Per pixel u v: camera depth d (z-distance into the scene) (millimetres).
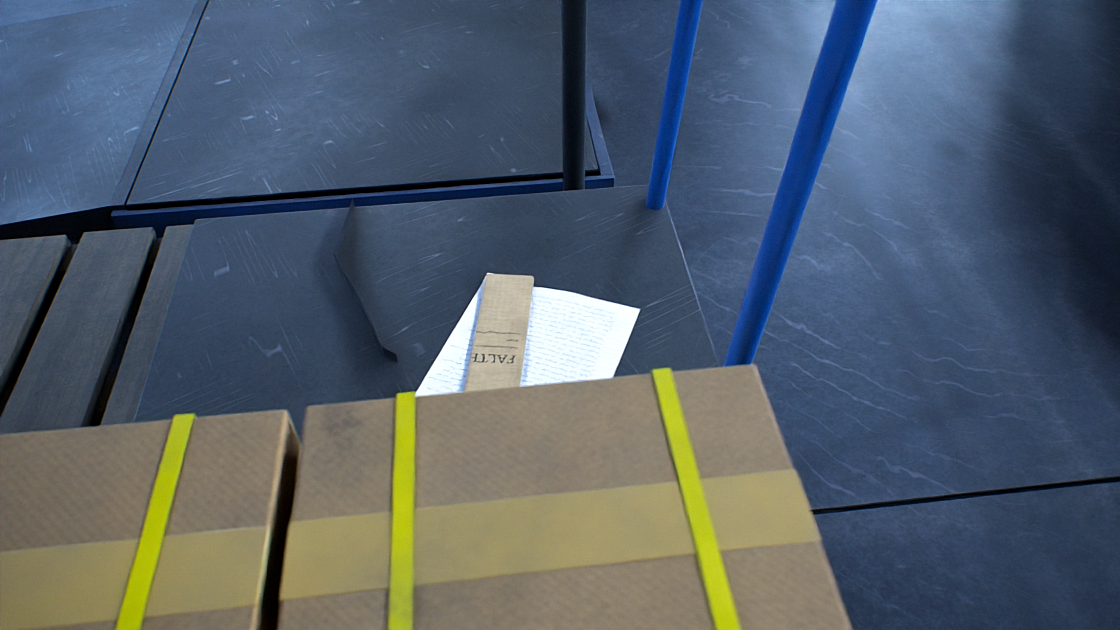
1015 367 1403
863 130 1902
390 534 470
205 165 1694
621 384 546
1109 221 1670
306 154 1719
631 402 535
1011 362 1411
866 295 1526
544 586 448
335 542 467
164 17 2168
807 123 669
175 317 1078
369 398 983
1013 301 1513
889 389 1371
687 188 1754
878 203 1715
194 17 2148
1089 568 1148
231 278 1129
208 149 1733
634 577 451
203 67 1970
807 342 1445
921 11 2310
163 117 1819
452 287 1115
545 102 1853
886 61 2119
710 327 1472
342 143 1746
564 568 455
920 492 1234
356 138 1759
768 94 2012
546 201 1243
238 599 443
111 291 1338
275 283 1122
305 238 1187
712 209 1704
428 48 2027
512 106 1843
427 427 522
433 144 1741
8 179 1715
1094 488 1237
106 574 454
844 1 598
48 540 469
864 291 1533
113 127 1808
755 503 482
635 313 1078
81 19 2226
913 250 1612
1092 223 1666
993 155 1831
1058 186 1751
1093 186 1751
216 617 437
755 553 461
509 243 1177
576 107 1367
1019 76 2064
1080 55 2135
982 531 1189
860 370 1400
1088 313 1491
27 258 1394
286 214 1225
